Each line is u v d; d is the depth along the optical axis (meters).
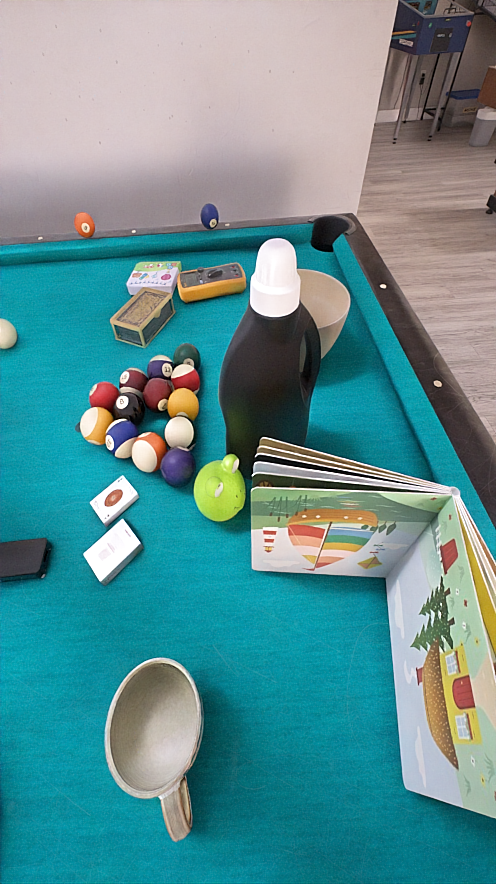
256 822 0.300
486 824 0.293
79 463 0.541
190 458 0.479
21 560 0.430
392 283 0.744
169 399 0.549
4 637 0.397
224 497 0.420
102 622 0.402
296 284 0.320
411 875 0.279
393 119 4.761
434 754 0.262
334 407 0.588
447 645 0.260
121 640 0.390
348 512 0.308
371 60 1.456
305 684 0.358
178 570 0.434
